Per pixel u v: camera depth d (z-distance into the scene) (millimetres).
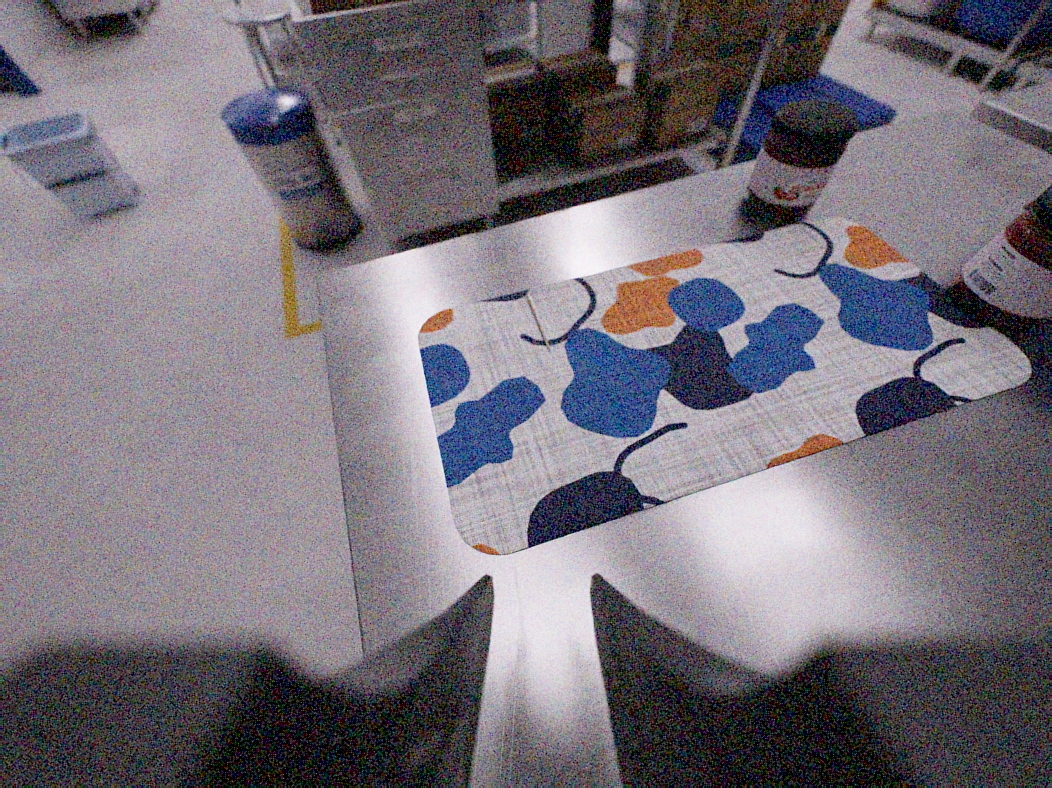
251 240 1832
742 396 288
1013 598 216
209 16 3692
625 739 91
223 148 2315
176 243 1840
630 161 1705
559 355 314
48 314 1615
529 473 262
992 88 2380
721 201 419
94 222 1956
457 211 1553
